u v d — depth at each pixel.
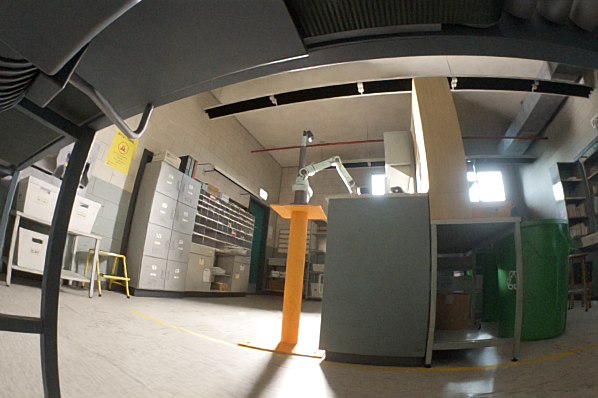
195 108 3.956
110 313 1.480
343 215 1.512
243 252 4.344
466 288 1.991
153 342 1.154
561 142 3.020
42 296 0.360
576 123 2.503
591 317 1.256
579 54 0.175
